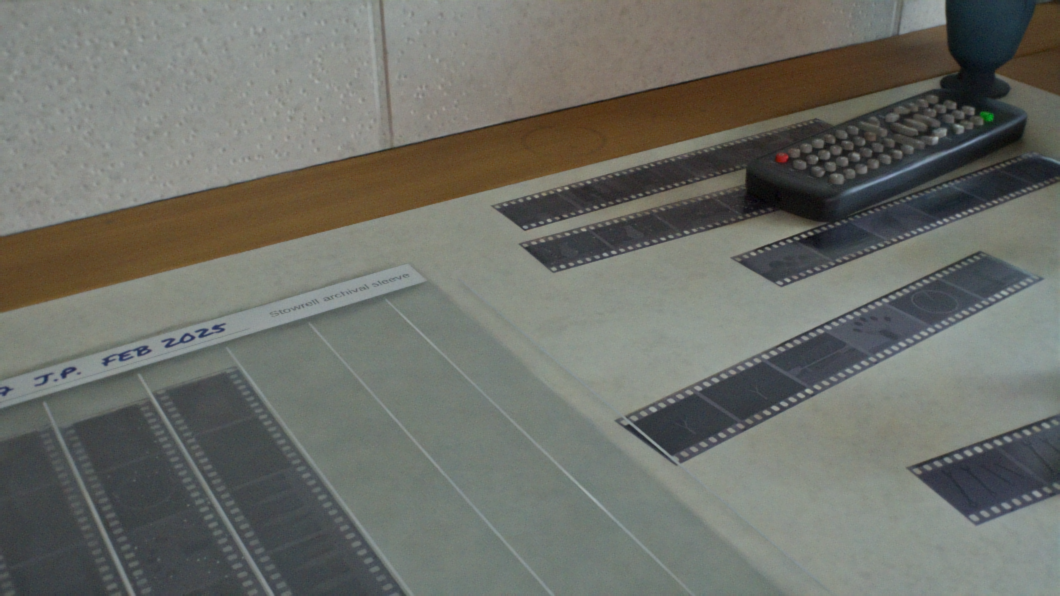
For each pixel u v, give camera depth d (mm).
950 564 379
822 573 376
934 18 878
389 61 663
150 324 514
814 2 809
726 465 424
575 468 424
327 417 453
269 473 423
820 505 405
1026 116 675
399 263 561
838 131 646
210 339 499
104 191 612
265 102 636
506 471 423
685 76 778
